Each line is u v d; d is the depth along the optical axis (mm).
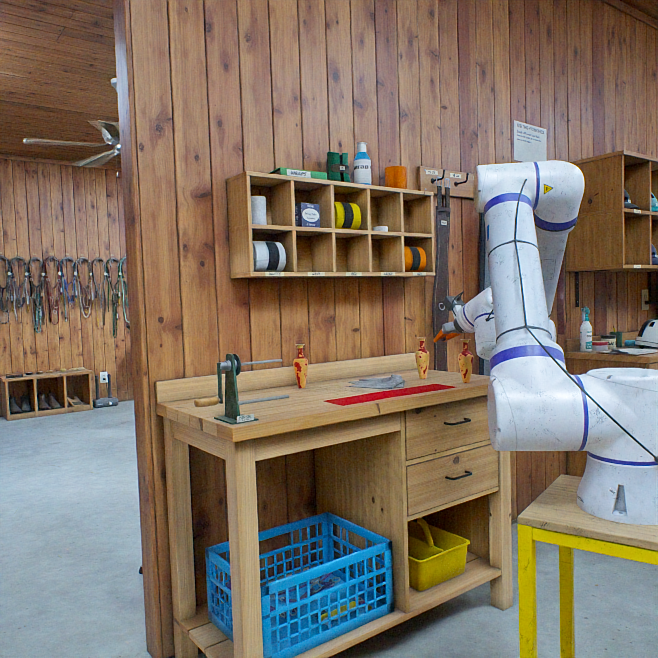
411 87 2610
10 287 6731
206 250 2053
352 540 2166
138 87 1900
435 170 2681
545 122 3204
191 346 2028
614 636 2062
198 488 2056
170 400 1965
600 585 2422
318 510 2333
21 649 2104
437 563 2124
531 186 1471
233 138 2104
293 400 1908
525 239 1392
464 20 2803
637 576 2488
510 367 1243
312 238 2291
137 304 1927
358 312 2462
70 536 3131
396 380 2110
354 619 1871
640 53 3790
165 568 1992
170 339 1983
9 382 6766
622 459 1171
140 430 1978
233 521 1587
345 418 1734
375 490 2044
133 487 3941
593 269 3201
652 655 1948
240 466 1566
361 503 2111
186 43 1991
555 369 1226
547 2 3188
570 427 1174
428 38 2665
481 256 2819
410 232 2598
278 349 2236
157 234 1948
